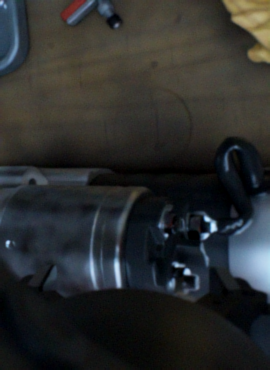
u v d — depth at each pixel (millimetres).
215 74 403
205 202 326
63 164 475
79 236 278
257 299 183
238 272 305
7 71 498
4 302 58
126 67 444
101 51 457
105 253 268
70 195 298
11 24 482
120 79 446
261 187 308
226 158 304
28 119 497
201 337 95
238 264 304
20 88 503
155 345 87
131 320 97
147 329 93
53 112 482
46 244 288
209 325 103
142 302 107
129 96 442
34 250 292
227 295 188
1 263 69
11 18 482
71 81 472
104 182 377
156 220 266
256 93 387
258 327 183
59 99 479
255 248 299
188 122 414
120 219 270
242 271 304
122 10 447
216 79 403
